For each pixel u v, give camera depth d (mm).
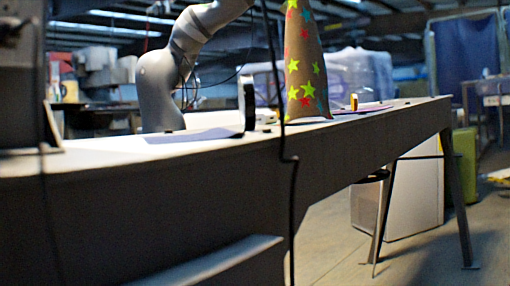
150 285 375
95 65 4109
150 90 1443
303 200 664
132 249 395
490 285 1308
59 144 464
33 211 318
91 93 4348
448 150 1693
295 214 640
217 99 6698
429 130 1386
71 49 17554
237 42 13864
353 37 8695
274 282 492
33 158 408
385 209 1927
